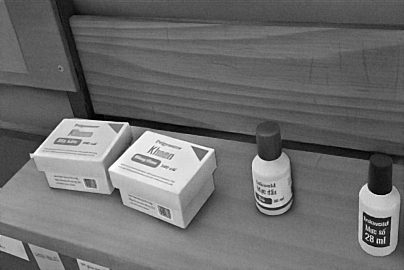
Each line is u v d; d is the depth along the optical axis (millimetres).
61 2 588
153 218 484
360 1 475
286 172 440
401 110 467
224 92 549
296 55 488
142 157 490
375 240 394
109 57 600
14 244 966
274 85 516
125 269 457
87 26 591
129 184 475
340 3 485
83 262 880
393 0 461
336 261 406
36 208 527
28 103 781
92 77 630
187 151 485
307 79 495
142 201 483
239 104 548
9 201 545
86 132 545
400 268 390
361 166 491
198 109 578
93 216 501
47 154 524
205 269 423
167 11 579
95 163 501
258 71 516
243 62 519
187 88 570
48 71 632
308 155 518
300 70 494
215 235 452
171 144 499
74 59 618
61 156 516
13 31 622
